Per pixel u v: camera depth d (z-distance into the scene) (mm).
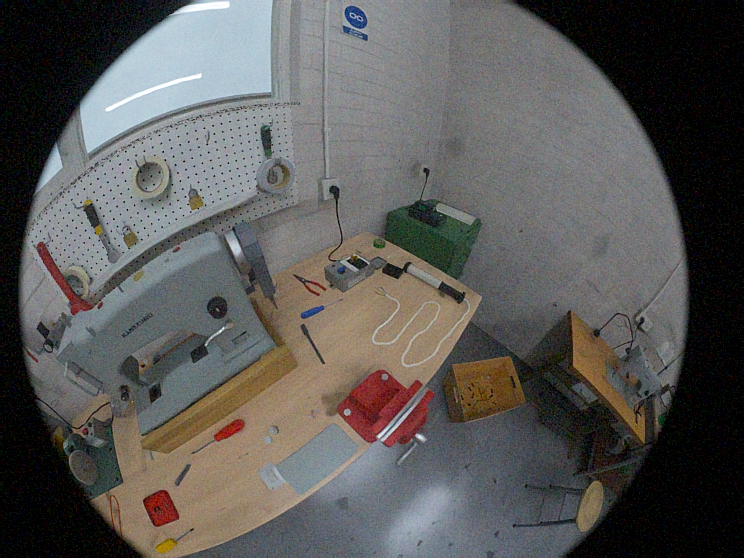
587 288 675
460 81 619
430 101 739
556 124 387
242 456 311
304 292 701
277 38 221
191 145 290
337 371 497
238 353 385
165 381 309
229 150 378
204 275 258
